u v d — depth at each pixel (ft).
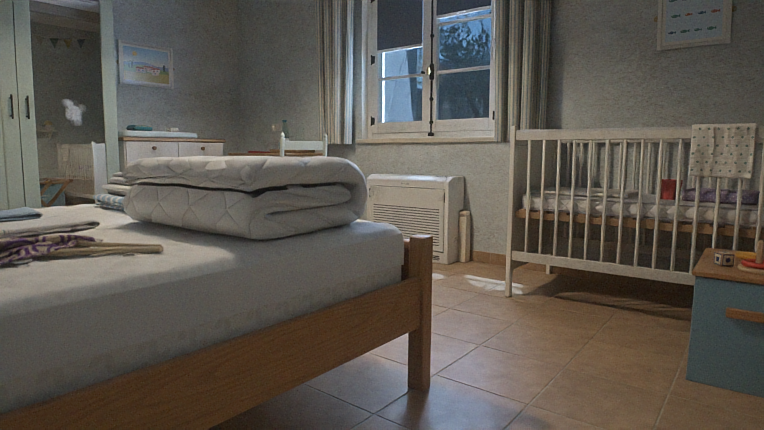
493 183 10.844
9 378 2.311
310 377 3.797
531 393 5.029
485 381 5.307
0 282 2.601
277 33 14.842
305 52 14.157
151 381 2.775
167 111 14.359
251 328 3.485
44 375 2.453
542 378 5.370
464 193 11.322
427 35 11.763
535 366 5.680
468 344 6.355
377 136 13.064
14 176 9.872
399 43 12.326
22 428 2.268
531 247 9.197
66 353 2.511
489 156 10.845
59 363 2.487
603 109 9.265
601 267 7.486
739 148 6.224
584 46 9.371
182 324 3.032
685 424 4.389
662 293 8.656
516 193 8.446
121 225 4.662
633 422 4.445
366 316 4.288
